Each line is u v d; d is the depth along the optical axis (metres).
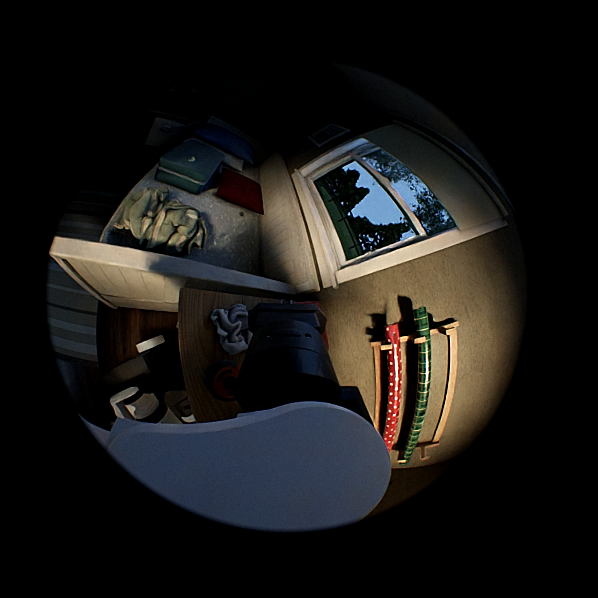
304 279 0.630
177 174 0.379
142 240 0.289
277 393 0.069
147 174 0.288
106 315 0.346
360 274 0.523
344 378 0.513
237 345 0.308
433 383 0.250
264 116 0.620
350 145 0.557
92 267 0.106
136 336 0.504
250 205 0.808
